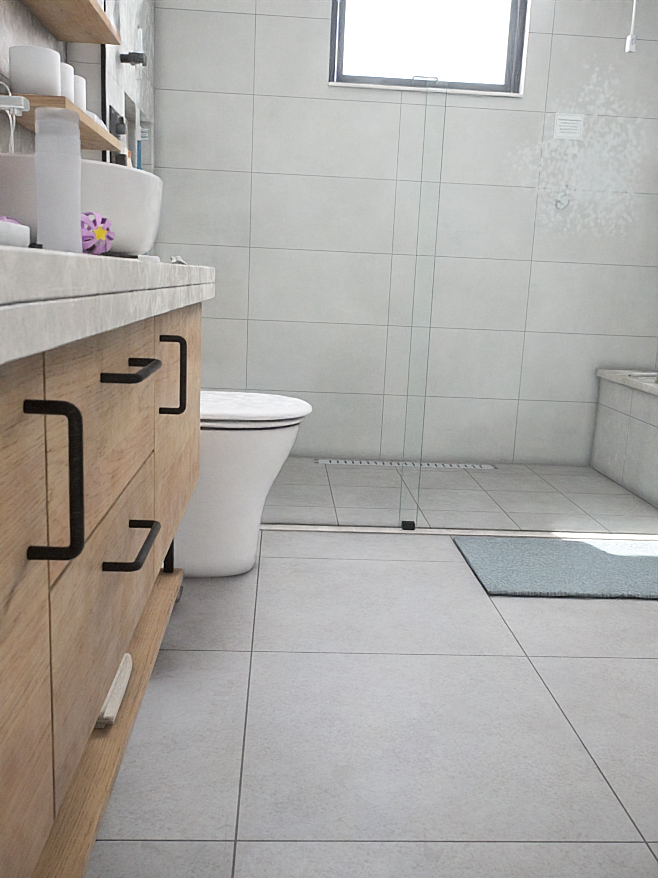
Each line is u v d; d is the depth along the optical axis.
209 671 1.656
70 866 0.886
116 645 0.877
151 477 1.082
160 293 0.946
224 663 1.693
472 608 2.040
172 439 1.284
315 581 2.172
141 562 0.802
